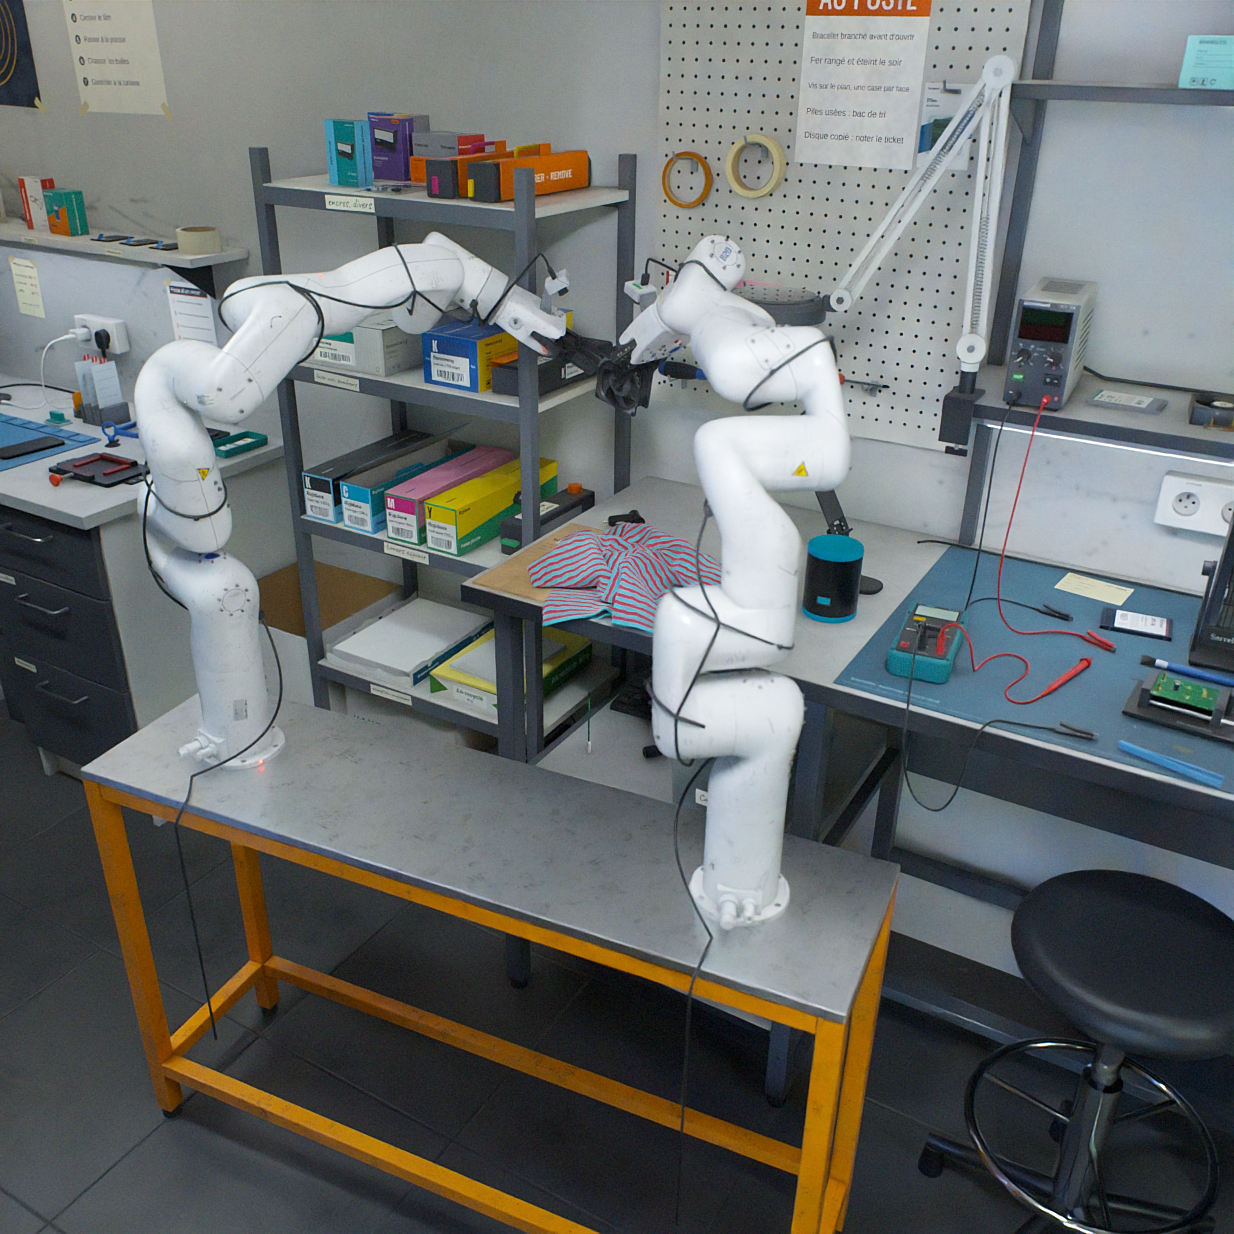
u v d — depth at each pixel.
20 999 2.258
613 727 2.237
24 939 2.406
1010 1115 2.050
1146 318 1.776
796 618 1.771
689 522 2.115
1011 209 1.786
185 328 2.864
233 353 1.433
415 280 1.593
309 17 2.336
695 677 1.265
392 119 2.114
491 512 2.259
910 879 2.398
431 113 2.278
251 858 2.070
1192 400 1.628
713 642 1.257
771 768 1.337
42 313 3.126
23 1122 2.005
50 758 2.921
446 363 2.065
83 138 2.795
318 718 1.835
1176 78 1.640
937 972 2.362
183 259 2.539
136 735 1.782
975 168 1.799
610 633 1.744
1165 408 1.679
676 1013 2.252
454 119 2.257
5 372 3.318
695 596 1.276
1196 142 1.657
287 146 2.490
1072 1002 1.475
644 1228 1.845
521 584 1.855
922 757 2.233
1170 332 1.767
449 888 1.477
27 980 2.303
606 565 1.801
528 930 1.451
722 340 1.313
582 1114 2.038
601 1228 1.844
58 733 2.784
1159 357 1.787
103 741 2.692
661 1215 1.866
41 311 3.125
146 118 2.666
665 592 1.781
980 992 2.314
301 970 2.153
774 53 1.885
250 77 2.470
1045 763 1.465
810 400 1.319
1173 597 1.855
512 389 2.031
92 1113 2.023
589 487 2.430
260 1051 2.152
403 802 1.638
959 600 1.833
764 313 1.548
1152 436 1.582
